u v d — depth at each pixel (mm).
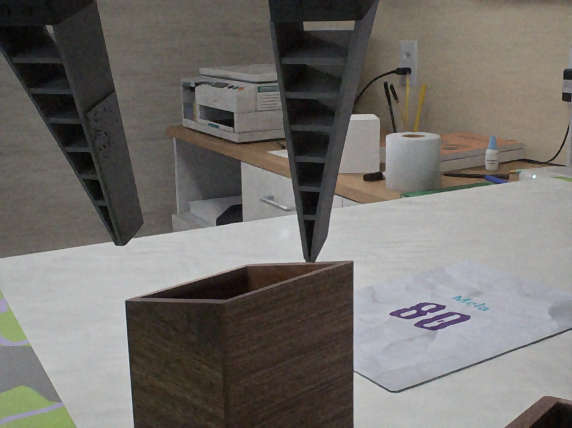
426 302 603
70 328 568
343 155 1696
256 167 1942
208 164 2539
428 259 710
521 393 461
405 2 2167
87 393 470
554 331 542
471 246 747
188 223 2409
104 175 343
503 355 511
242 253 738
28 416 446
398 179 1516
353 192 1568
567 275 661
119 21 2468
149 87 2558
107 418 441
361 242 766
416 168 1500
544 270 675
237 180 2600
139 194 2613
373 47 2325
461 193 961
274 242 771
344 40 293
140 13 2495
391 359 505
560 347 522
